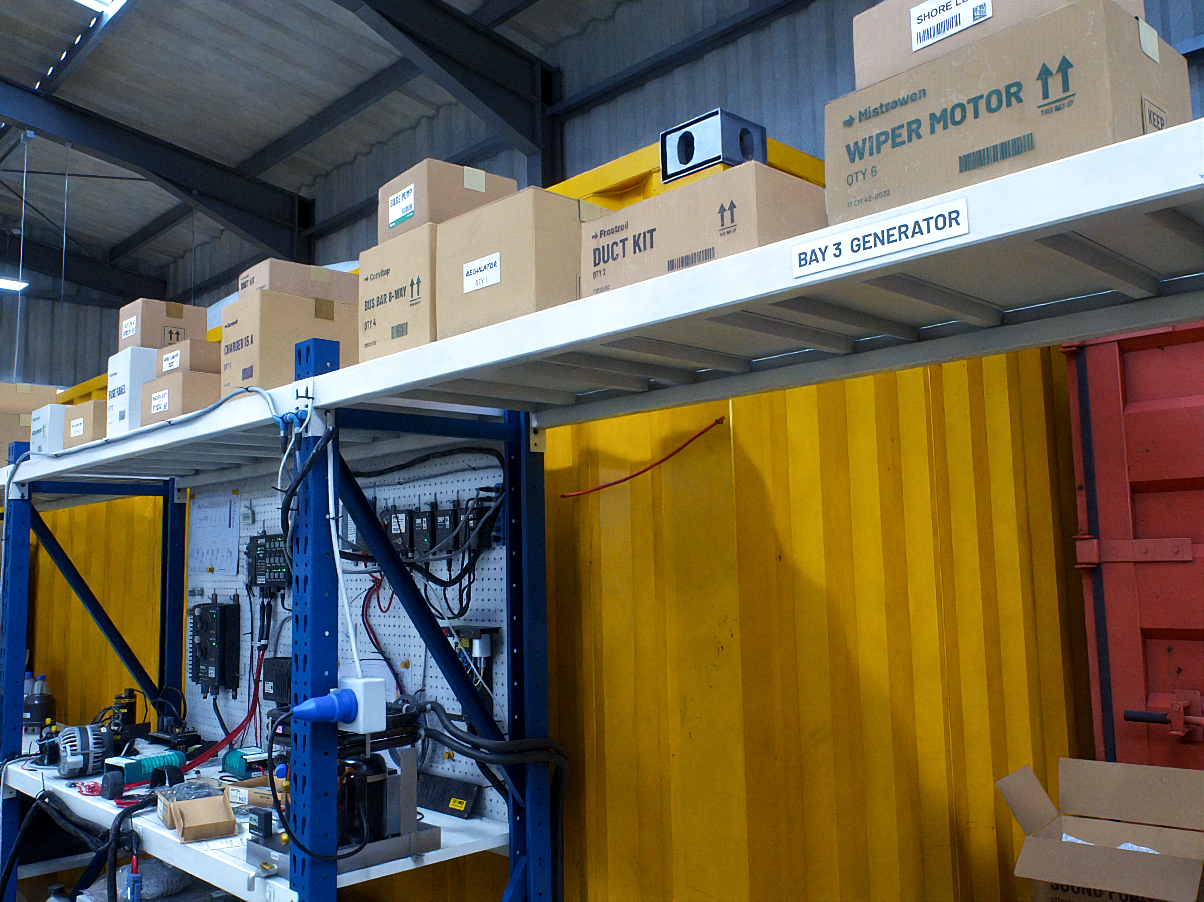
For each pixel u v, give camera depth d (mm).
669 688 2261
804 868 2281
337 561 2041
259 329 2309
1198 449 2775
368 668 2967
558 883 2399
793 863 2256
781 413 2384
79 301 11517
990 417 3088
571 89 7027
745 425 2209
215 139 8978
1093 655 2937
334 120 8176
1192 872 2168
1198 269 1417
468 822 2496
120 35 7520
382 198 2119
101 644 4905
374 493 3000
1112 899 2290
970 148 1114
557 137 7083
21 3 7236
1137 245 1298
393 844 2189
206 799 2531
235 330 2403
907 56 1208
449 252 1858
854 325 1605
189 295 11475
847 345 1807
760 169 1368
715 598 2178
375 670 2941
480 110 6708
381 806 2239
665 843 2273
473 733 2543
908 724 2630
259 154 9120
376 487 2999
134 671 3823
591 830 2408
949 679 2704
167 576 3906
